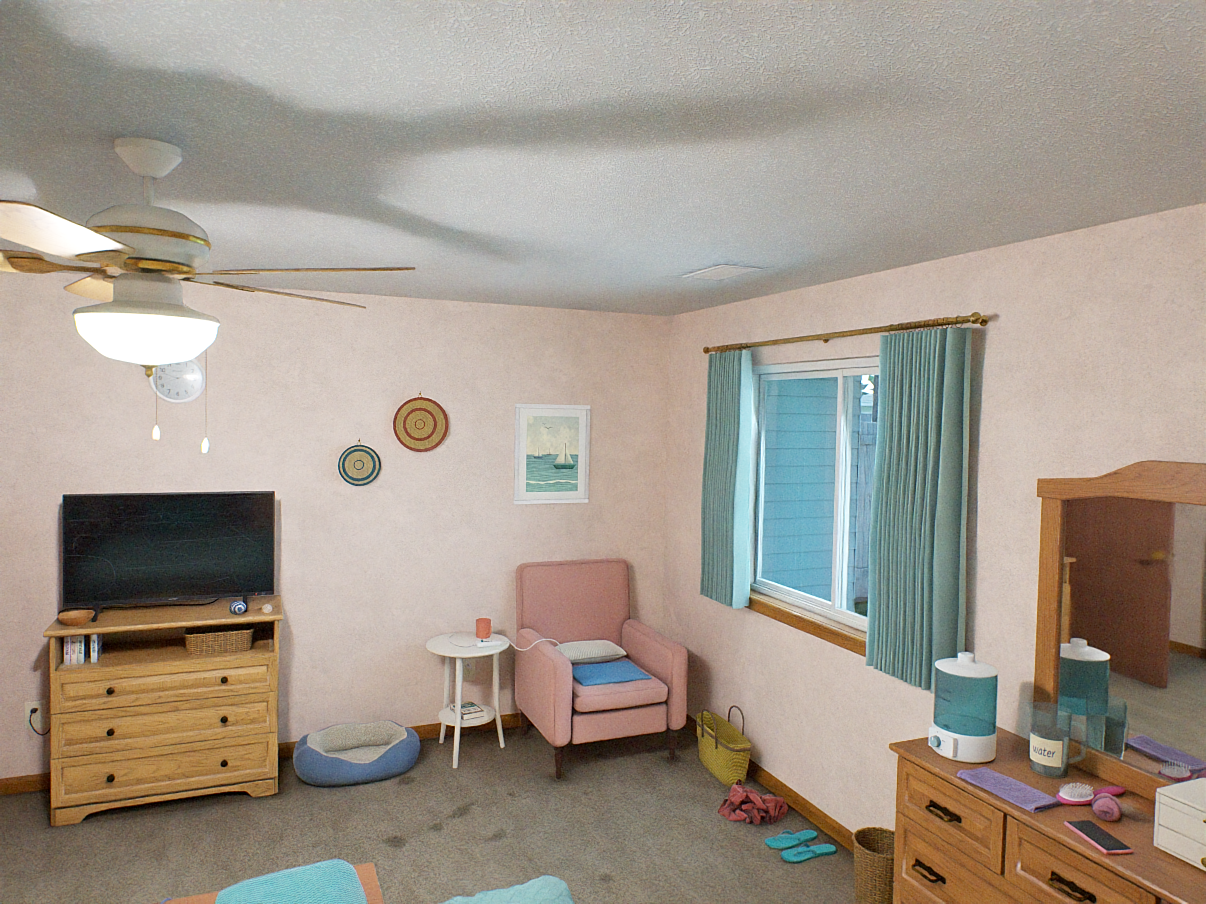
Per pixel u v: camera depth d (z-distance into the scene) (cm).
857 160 193.6
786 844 356.3
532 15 125.7
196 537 393.3
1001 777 241.4
